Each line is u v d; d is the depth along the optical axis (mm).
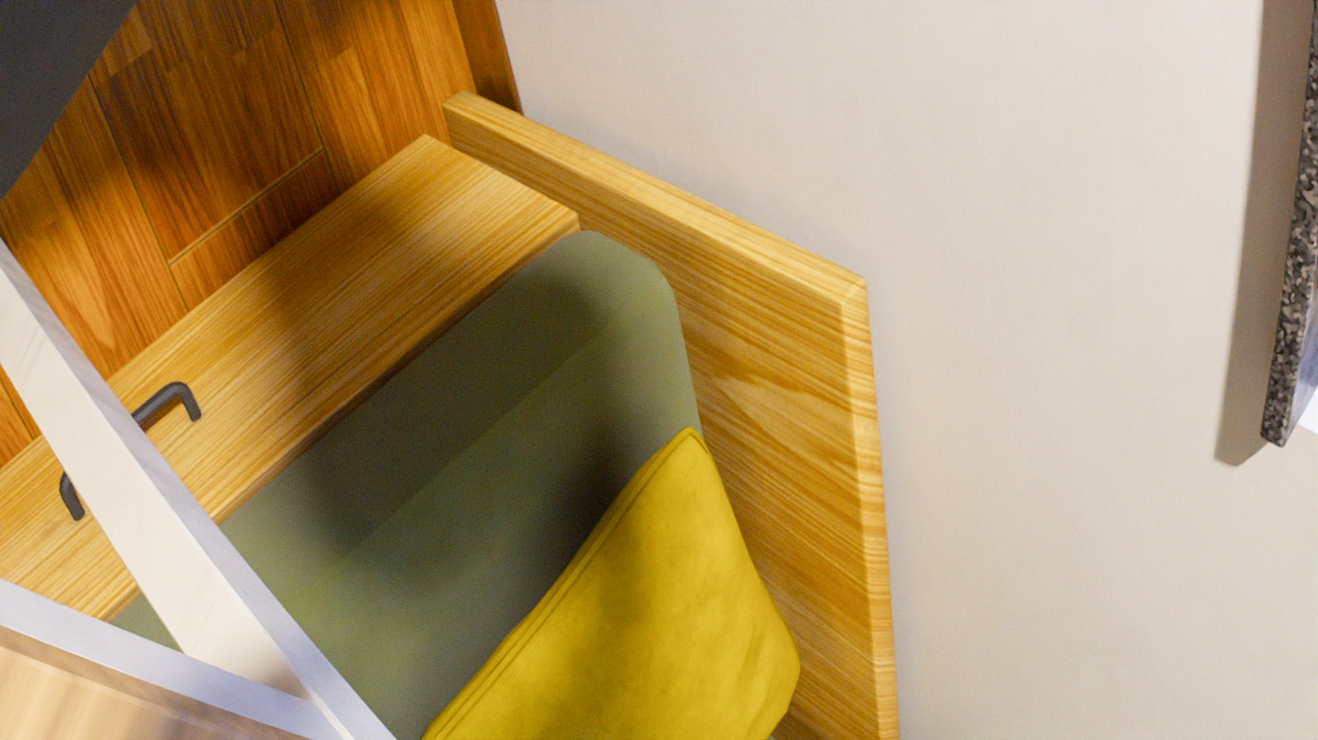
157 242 1114
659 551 971
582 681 940
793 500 1162
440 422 939
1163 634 929
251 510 915
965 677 1198
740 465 1206
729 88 1003
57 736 325
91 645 358
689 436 1001
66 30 56
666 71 1057
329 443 949
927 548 1133
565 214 1102
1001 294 884
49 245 1033
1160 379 801
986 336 921
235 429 995
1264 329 708
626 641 960
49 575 920
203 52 1082
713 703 1047
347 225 1170
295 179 1204
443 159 1214
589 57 1136
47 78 58
